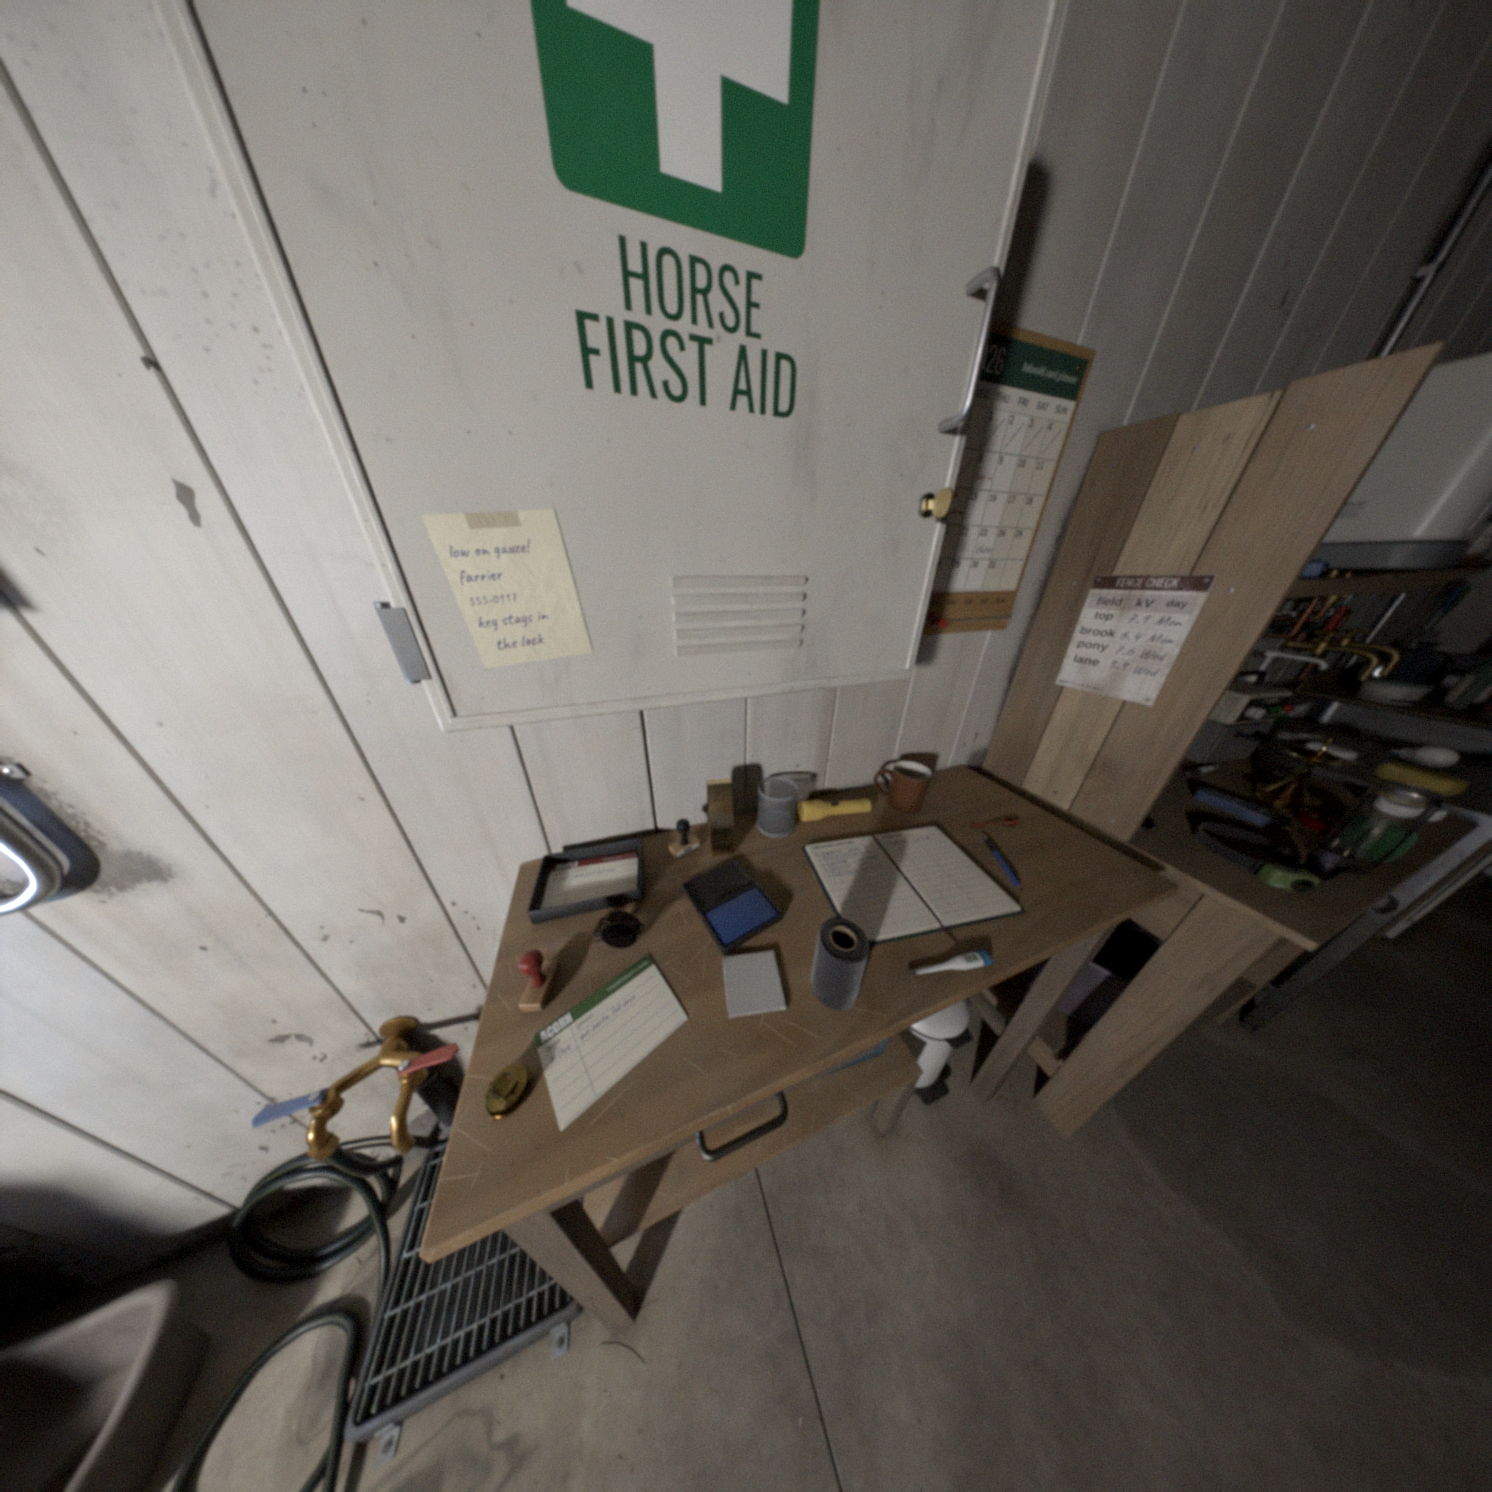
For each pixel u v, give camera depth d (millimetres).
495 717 346
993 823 768
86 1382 654
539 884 600
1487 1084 1076
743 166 254
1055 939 536
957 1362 695
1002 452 639
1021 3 268
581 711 373
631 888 605
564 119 221
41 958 481
